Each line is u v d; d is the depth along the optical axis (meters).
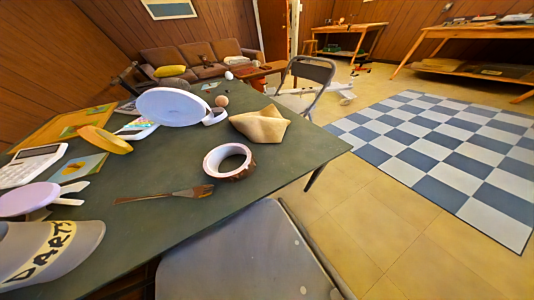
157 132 0.407
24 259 0.140
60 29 1.022
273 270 0.308
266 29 2.440
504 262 0.536
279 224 0.377
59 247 0.161
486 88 1.610
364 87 1.923
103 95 0.996
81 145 0.388
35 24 0.837
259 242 0.349
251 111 0.458
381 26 2.395
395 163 0.920
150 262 0.584
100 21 1.677
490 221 0.635
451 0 1.780
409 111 1.372
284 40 2.226
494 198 0.708
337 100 1.692
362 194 0.785
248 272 0.309
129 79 1.578
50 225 0.167
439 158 0.921
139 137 0.370
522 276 0.506
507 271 0.518
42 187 0.223
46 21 0.940
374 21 2.515
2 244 0.130
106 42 1.644
